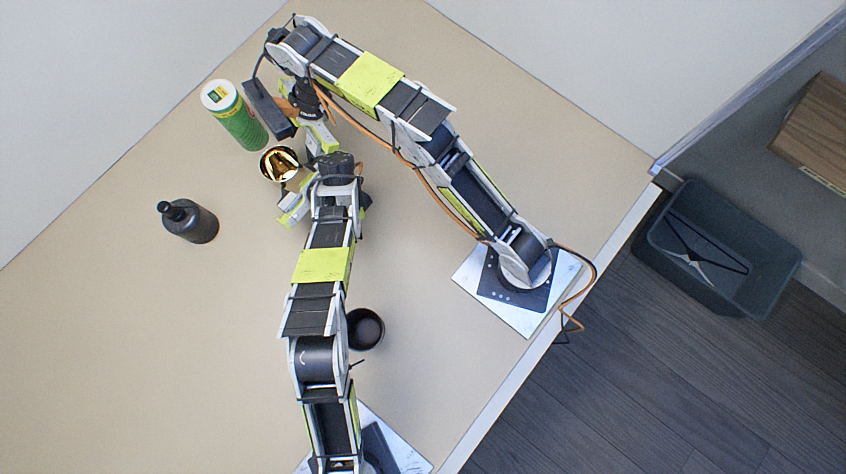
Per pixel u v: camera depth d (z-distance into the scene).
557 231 0.927
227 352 0.865
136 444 0.824
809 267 1.622
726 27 0.643
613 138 0.980
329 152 0.776
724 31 0.649
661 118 0.863
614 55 0.817
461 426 0.833
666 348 1.647
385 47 1.036
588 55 0.859
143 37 0.834
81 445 0.823
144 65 0.872
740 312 1.523
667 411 1.593
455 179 0.699
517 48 0.979
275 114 0.715
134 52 0.839
